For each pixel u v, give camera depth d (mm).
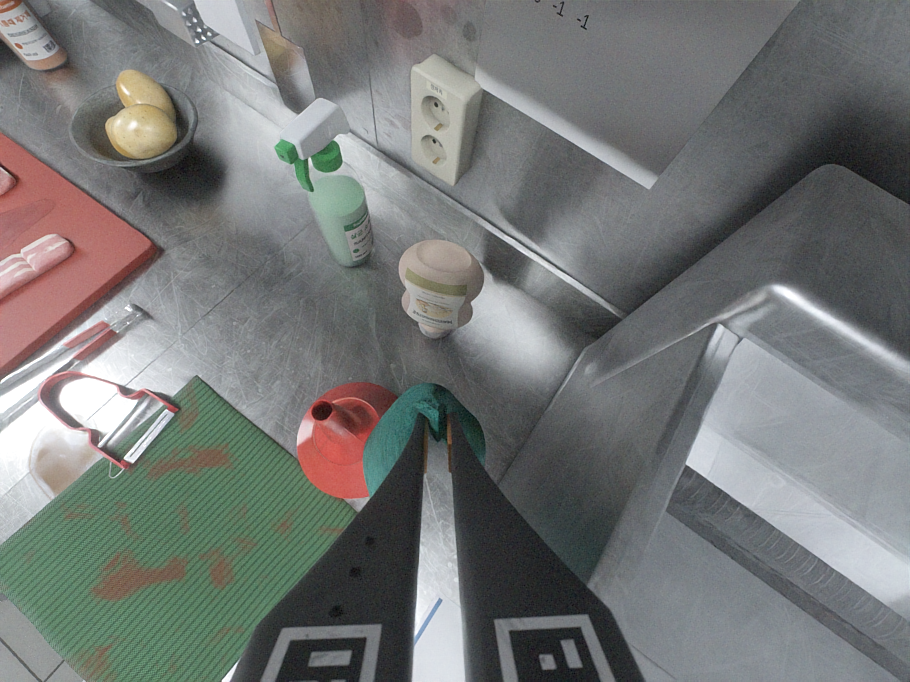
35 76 636
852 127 238
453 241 602
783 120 256
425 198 558
